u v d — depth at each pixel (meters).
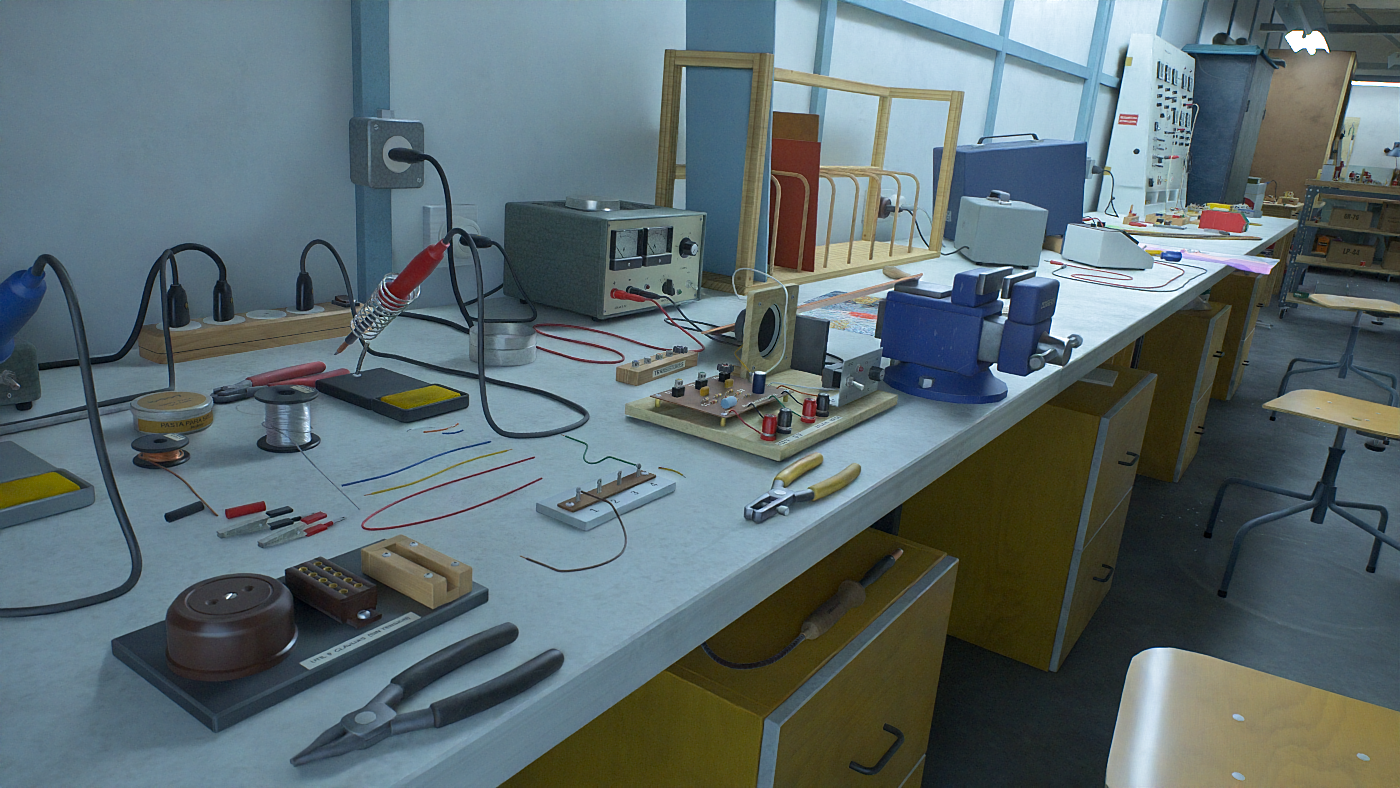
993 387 1.114
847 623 1.111
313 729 0.449
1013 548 2.229
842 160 2.373
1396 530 3.307
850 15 2.241
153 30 1.009
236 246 1.137
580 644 0.538
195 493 0.682
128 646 0.484
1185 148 5.277
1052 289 1.071
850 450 0.899
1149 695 1.110
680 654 0.600
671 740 1.000
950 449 0.968
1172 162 4.980
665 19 1.693
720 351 1.237
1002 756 1.918
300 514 0.671
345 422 0.862
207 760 0.423
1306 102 8.684
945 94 2.266
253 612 0.469
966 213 2.382
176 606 0.469
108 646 0.500
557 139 1.539
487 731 0.460
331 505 0.690
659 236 1.391
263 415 0.862
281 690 0.464
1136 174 4.444
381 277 1.294
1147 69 4.337
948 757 1.901
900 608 1.161
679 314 1.444
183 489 0.696
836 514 0.759
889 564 1.224
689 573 0.632
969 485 2.263
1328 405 2.721
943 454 0.953
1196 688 1.123
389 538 0.590
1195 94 5.625
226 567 0.590
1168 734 1.034
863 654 1.070
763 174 1.629
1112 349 1.575
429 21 1.289
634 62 1.651
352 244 1.268
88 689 0.464
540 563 0.625
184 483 0.706
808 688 0.980
